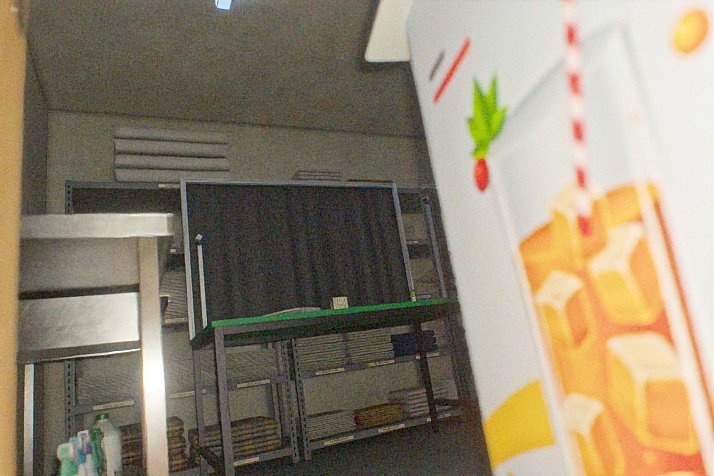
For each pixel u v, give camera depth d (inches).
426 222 145.86
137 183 113.53
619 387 13.08
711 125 9.68
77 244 37.92
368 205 136.28
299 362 117.40
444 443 108.23
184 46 112.94
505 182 18.17
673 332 11.13
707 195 9.94
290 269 120.64
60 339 52.64
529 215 16.77
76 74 116.62
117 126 114.67
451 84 22.11
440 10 22.44
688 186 10.37
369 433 119.70
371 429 120.21
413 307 91.48
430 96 24.83
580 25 13.21
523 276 17.46
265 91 136.50
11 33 17.39
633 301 12.26
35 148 110.11
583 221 13.88
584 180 13.65
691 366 10.66
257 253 118.25
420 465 91.27
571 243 14.54
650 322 11.80
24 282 47.05
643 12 11.05
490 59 18.33
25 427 81.06
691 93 10.06
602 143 12.85
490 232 19.82
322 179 139.02
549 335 16.21
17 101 18.46
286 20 109.64
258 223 120.57
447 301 94.67
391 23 27.54
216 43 113.65
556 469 16.64
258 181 122.60
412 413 129.74
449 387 144.24
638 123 11.55
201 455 96.03
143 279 35.87
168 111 138.92
